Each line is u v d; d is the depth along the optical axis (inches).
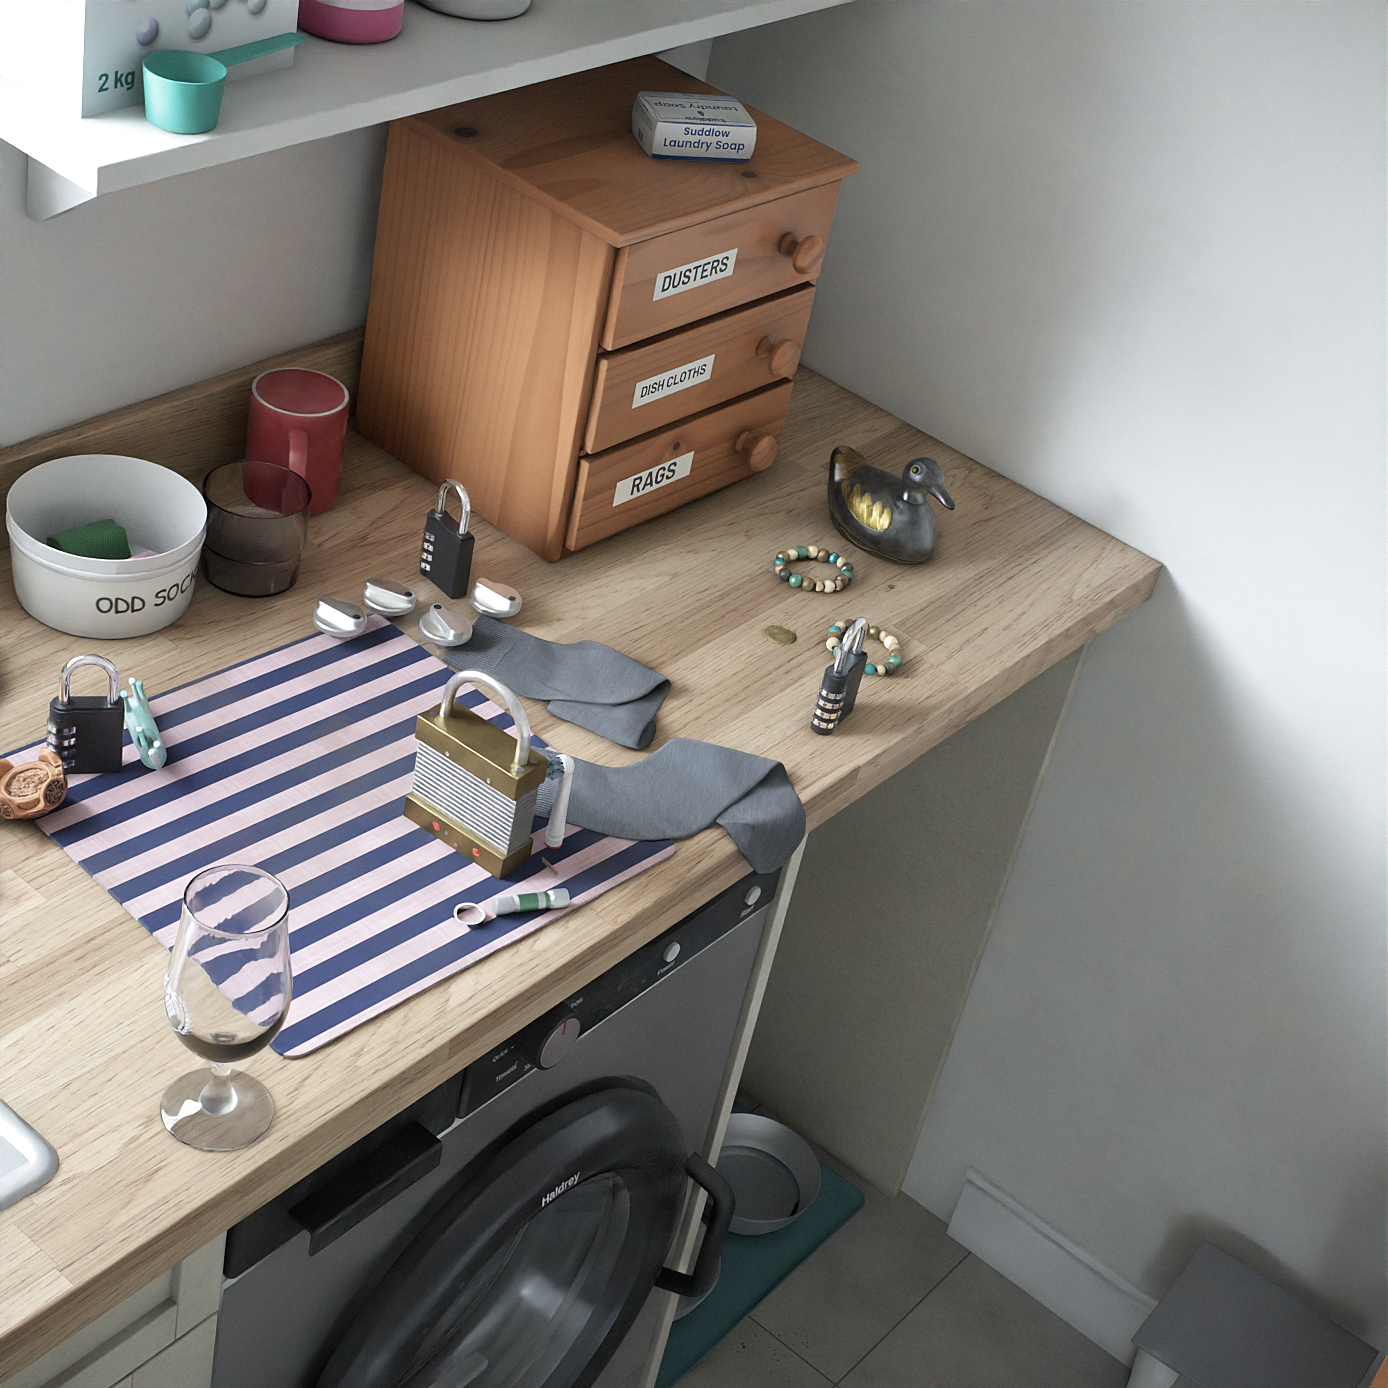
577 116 75.58
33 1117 53.18
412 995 58.61
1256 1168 91.56
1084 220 81.14
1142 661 86.30
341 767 65.38
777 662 74.07
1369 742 81.42
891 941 98.62
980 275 84.70
